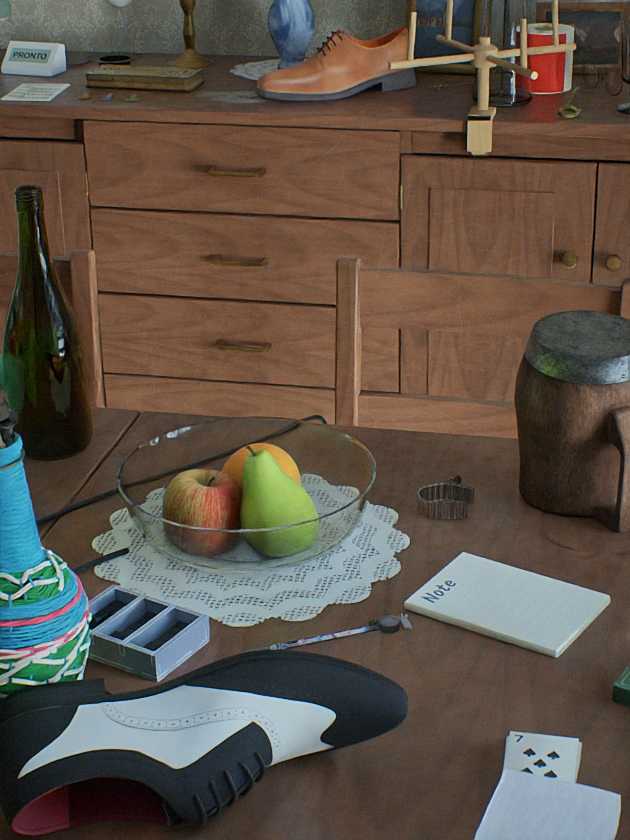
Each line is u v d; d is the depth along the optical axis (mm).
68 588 1151
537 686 1262
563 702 1241
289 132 2693
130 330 2915
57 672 1144
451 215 2688
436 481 1598
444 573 1412
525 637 1313
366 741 1199
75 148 2790
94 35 3189
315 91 2746
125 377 2958
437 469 1623
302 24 2913
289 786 1151
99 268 2877
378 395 2018
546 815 985
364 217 2726
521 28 2448
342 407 2018
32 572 1131
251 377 2900
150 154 2764
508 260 2698
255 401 2919
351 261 1957
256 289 2826
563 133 2580
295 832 1103
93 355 2047
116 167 2788
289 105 2726
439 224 2699
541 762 1147
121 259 2860
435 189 2675
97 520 1534
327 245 2762
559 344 1463
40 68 2976
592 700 1243
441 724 1217
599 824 977
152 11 3143
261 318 2847
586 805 993
